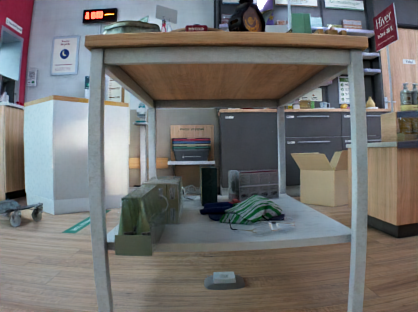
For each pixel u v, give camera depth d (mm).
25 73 3895
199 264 1497
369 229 2007
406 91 2085
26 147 2873
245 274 1361
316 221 1057
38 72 3925
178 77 1224
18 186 3179
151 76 1193
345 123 3688
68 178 2645
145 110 3764
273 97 1750
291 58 864
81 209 2715
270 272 1375
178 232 952
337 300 1049
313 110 3660
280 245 853
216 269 1429
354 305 822
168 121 4004
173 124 4006
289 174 3601
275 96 1717
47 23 3978
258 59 858
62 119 2639
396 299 994
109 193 2956
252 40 840
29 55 3930
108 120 3004
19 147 3247
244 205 1144
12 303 921
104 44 812
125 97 3986
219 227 1018
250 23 904
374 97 4180
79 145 2753
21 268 1262
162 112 4006
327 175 2980
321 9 4216
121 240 717
